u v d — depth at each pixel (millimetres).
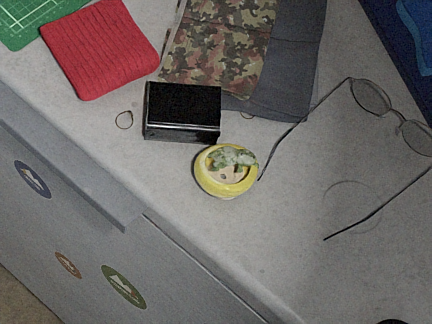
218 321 1320
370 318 1136
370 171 1205
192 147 1222
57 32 1252
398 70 1253
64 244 1594
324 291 1149
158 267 1345
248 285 1159
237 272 1163
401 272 1156
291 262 1163
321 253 1167
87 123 1236
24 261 1860
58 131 1252
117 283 1527
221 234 1178
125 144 1225
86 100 1230
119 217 1206
